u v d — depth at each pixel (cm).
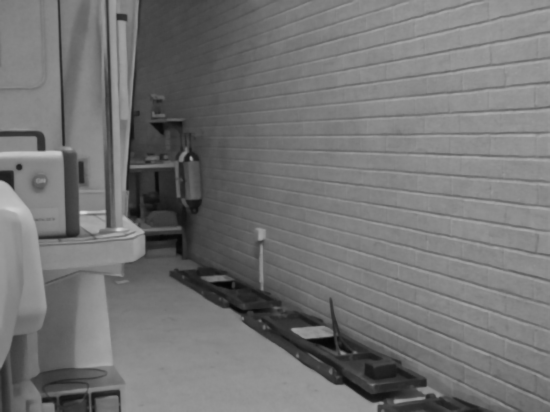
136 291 677.5
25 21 204.9
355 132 478.8
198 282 674.8
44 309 27.7
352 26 476.8
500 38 346.6
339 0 491.7
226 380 427.8
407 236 426.9
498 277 354.8
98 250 161.2
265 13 611.4
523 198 336.6
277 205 604.1
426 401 375.7
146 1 997.2
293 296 581.5
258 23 626.6
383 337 456.4
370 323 470.7
